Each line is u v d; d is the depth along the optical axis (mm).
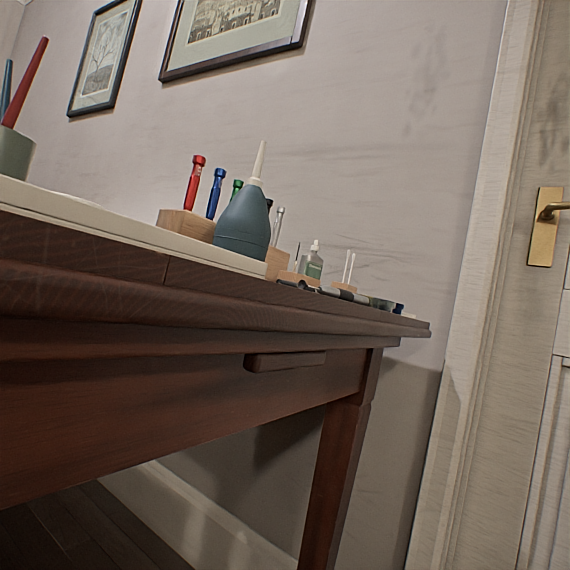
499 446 692
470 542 690
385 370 733
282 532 792
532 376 683
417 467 669
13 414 172
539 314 694
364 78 881
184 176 1199
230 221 320
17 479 177
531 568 643
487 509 684
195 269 157
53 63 2040
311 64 982
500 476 683
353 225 829
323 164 903
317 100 949
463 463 679
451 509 627
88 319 116
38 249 104
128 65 1548
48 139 1886
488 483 691
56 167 1769
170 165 1252
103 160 1520
